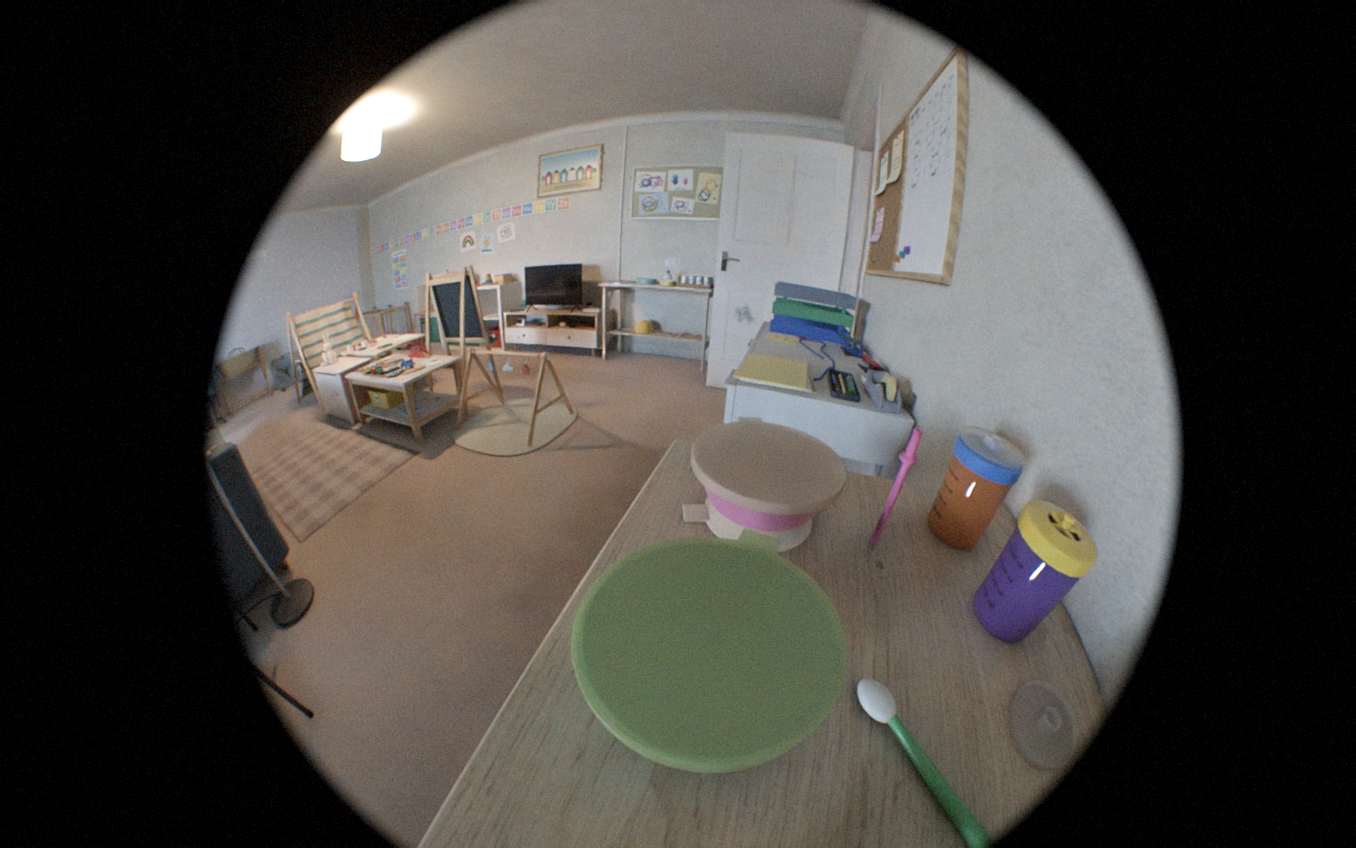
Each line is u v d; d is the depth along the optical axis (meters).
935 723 0.151
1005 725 0.136
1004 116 0.268
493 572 1.167
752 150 1.916
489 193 3.106
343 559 1.039
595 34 1.080
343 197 2.652
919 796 0.114
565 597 1.125
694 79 1.703
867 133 1.453
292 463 1.521
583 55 1.297
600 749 0.145
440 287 2.084
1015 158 0.281
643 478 1.762
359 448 1.769
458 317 2.227
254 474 1.336
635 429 2.195
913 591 0.246
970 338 0.501
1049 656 0.170
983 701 0.155
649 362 3.404
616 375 3.033
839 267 2.191
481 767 0.121
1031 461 0.318
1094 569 0.186
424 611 0.958
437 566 1.137
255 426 1.915
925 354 0.716
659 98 2.045
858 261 2.165
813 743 0.152
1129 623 0.127
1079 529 0.162
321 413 2.202
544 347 3.816
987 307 0.439
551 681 0.176
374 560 1.083
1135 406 0.157
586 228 3.150
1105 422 0.197
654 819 0.115
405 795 0.451
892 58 0.717
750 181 2.044
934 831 0.093
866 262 1.405
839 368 1.015
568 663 0.188
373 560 1.082
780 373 0.847
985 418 0.442
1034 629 0.196
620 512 1.534
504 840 0.091
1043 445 0.297
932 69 0.452
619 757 0.143
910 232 0.782
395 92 1.067
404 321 4.142
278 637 0.640
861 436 0.770
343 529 1.177
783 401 0.783
